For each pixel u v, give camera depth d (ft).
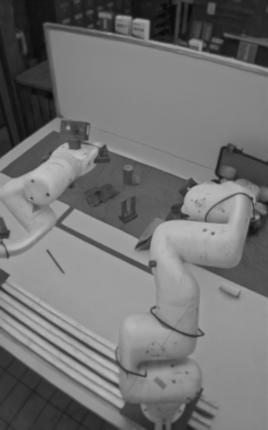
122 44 4.556
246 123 4.370
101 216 4.491
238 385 2.952
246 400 2.850
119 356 1.978
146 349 1.884
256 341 3.265
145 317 1.988
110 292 3.687
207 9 8.326
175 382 1.945
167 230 2.045
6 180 4.998
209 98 4.425
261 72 3.746
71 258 4.005
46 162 2.224
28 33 10.535
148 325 1.932
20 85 6.822
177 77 4.468
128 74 4.862
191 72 4.303
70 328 3.237
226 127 4.586
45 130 5.981
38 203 2.115
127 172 4.757
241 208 1.999
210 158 5.107
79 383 2.957
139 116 5.308
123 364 1.919
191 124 4.878
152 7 13.936
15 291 3.517
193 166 5.275
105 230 4.324
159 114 5.070
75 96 5.753
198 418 2.641
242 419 2.731
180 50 4.102
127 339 1.899
